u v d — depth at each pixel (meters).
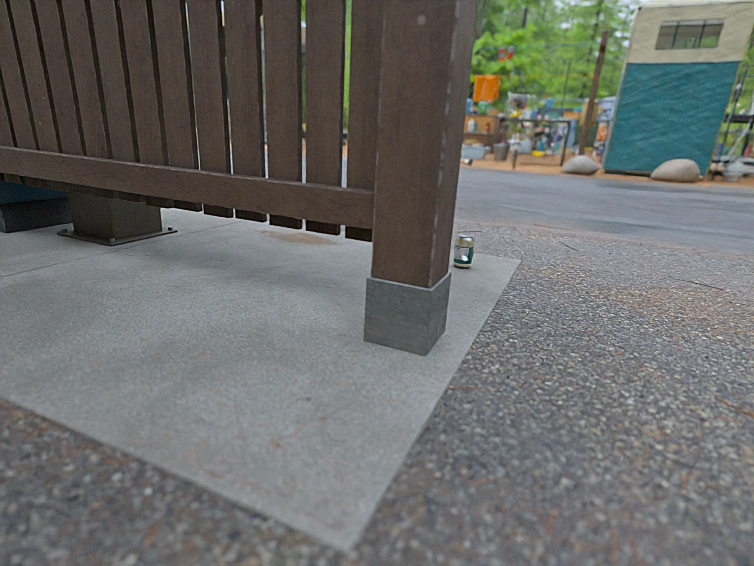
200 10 1.053
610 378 0.950
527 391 0.884
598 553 0.552
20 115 1.422
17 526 0.548
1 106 1.448
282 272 1.481
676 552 0.561
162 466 0.643
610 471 0.687
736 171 5.970
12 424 0.719
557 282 1.549
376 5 0.886
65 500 0.586
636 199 3.779
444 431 0.753
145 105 1.202
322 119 1.001
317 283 1.397
